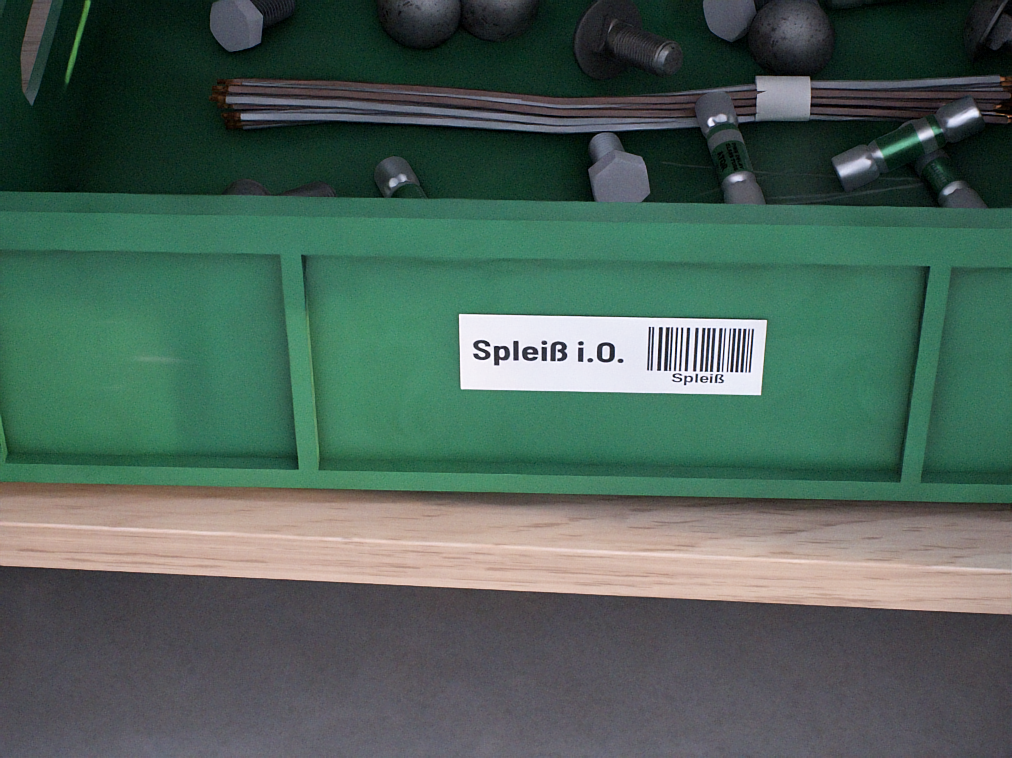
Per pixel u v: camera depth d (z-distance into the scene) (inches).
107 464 31.40
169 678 40.17
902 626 40.82
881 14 38.50
